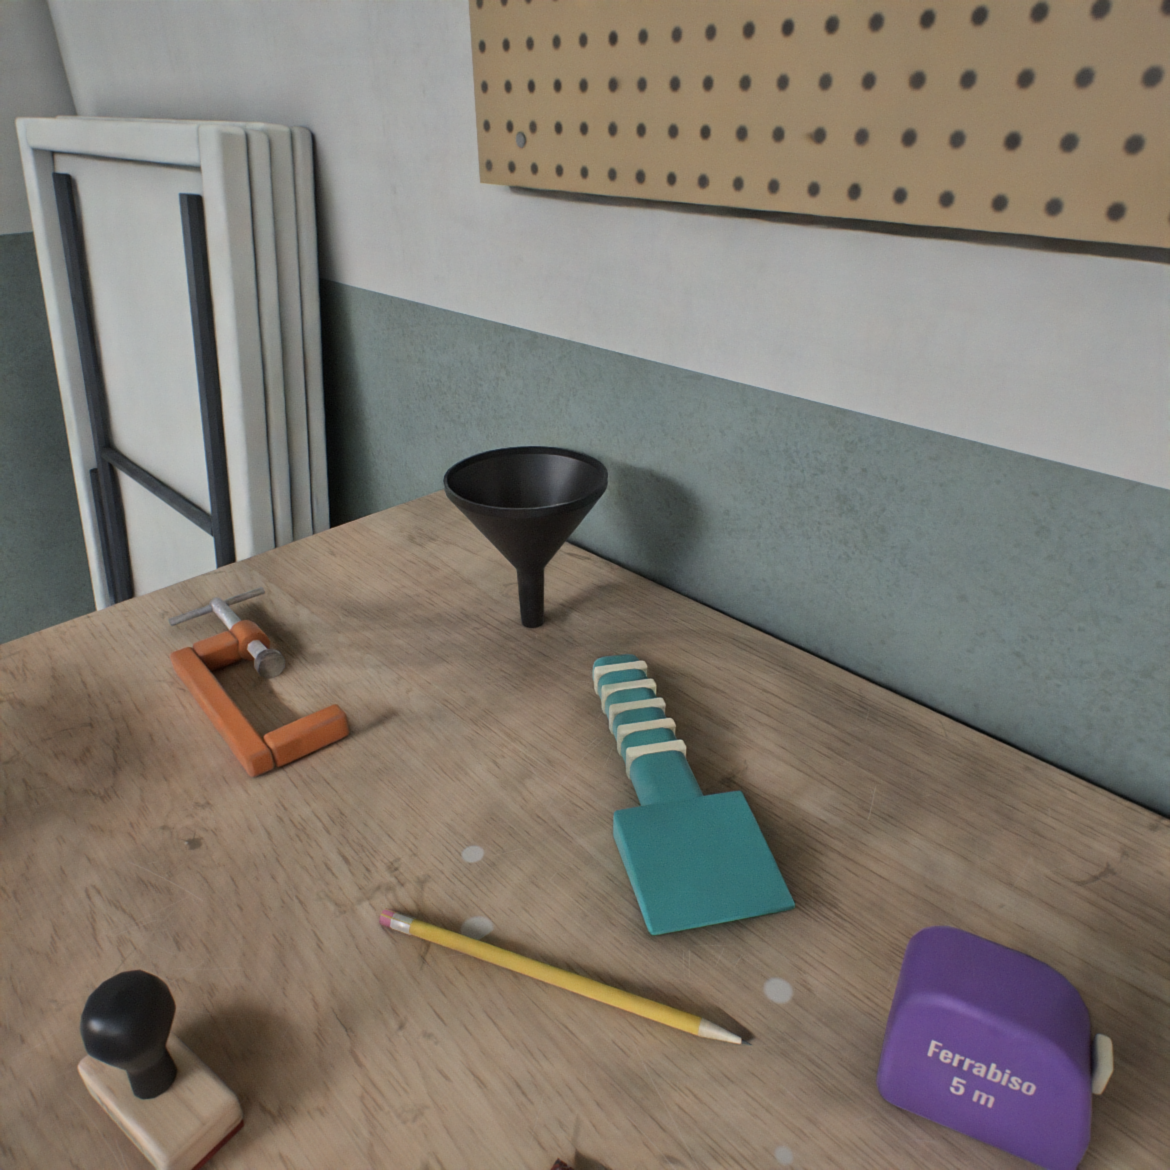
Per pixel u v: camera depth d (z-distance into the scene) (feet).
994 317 1.476
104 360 3.919
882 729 1.742
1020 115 1.270
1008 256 1.427
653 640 2.032
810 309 1.718
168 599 2.220
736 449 1.974
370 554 2.424
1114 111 1.189
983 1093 1.012
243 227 2.630
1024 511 1.555
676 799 1.478
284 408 2.935
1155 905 1.363
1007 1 1.232
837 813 1.543
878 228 1.564
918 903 1.371
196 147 2.594
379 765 1.665
